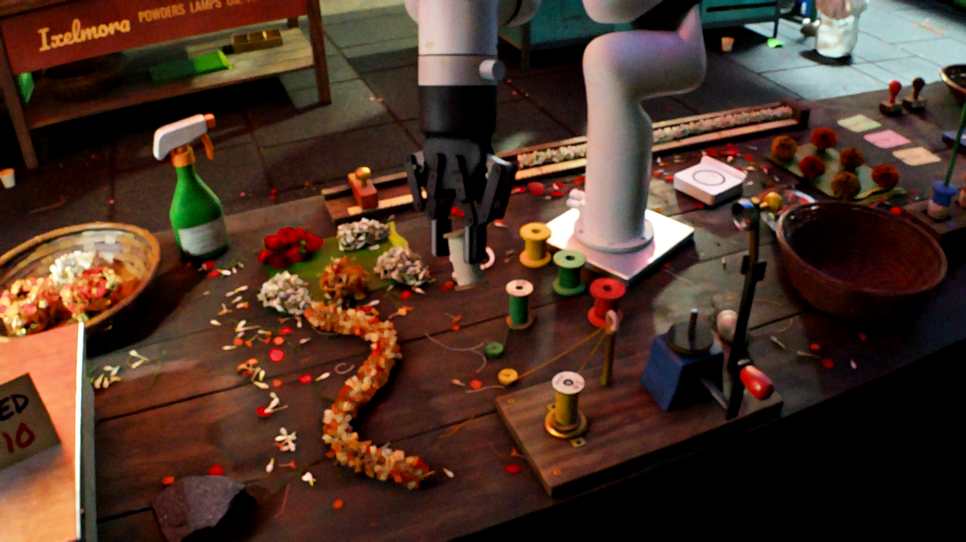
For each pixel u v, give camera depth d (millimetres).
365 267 1174
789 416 892
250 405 940
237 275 1175
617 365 950
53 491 664
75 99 3395
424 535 775
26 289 1073
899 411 1571
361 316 1037
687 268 1150
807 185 1355
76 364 814
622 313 1066
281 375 988
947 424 1441
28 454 697
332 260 1158
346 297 1115
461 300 1104
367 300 1111
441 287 1129
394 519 793
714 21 4179
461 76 704
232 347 1028
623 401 898
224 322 1079
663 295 1097
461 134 720
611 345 888
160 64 3729
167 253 1237
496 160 724
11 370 807
